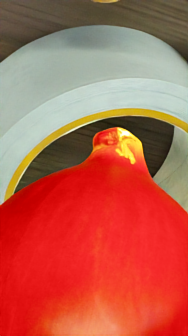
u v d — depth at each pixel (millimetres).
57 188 179
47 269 161
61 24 305
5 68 302
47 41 301
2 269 164
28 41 306
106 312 157
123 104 279
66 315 157
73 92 271
